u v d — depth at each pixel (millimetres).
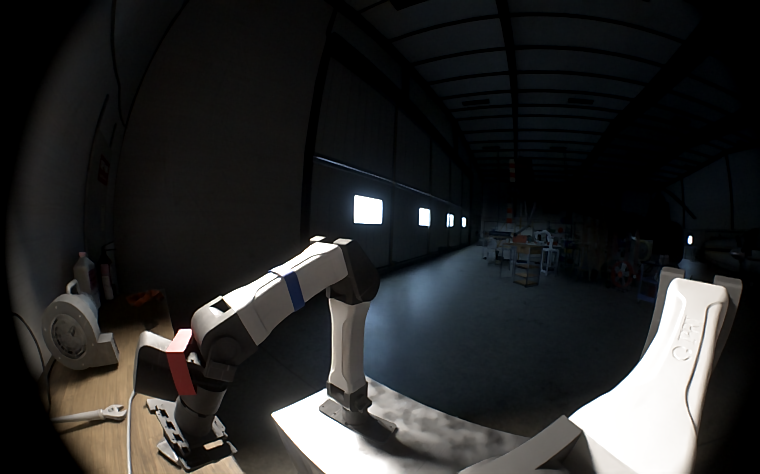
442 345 2302
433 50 5381
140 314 504
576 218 17567
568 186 17733
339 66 3807
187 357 138
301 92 3154
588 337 1964
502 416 1133
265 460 659
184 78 1413
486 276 5804
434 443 344
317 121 3426
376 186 5417
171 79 1256
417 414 446
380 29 4403
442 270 6587
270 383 1392
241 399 1101
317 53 3224
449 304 3671
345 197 4483
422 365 1915
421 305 3621
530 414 1079
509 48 3928
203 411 131
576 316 2661
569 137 10087
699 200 4902
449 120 10951
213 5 1197
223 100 2025
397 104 5821
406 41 4989
